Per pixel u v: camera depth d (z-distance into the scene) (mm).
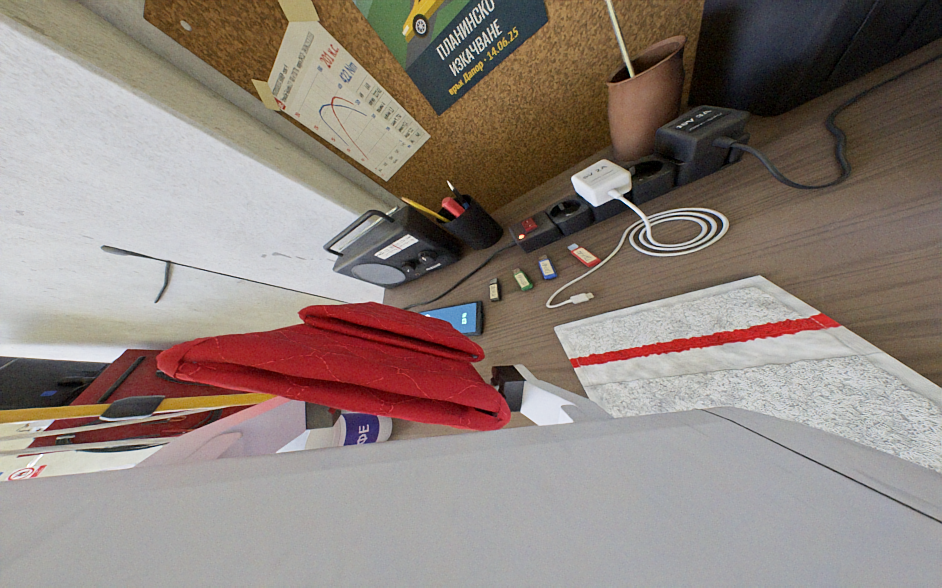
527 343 262
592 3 273
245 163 311
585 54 316
